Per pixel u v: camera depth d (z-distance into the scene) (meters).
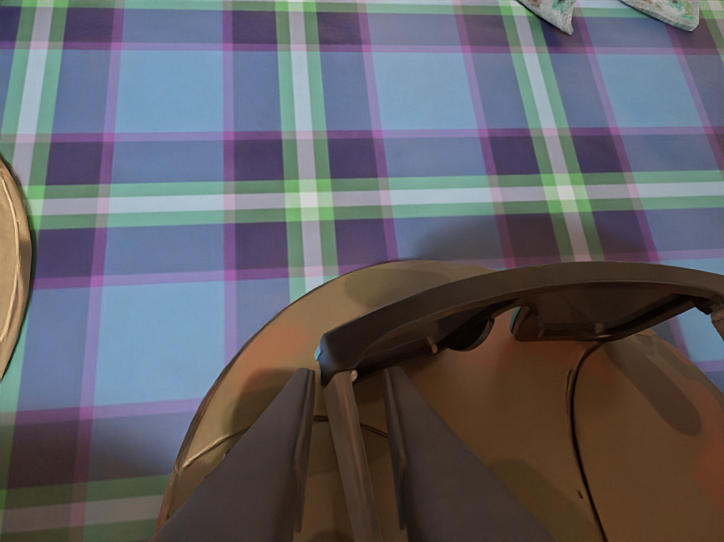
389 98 0.351
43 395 0.264
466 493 0.097
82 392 0.267
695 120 0.372
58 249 0.291
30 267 0.282
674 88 0.381
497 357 0.219
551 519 0.177
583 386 0.218
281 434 0.119
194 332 0.283
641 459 0.197
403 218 0.321
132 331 0.280
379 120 0.344
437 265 0.266
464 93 0.359
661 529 0.183
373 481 0.180
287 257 0.304
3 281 0.268
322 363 0.154
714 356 0.310
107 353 0.275
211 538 0.085
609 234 0.332
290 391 0.143
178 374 0.275
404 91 0.355
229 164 0.321
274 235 0.308
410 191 0.328
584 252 0.325
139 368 0.274
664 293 0.217
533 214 0.331
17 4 0.347
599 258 0.325
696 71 0.389
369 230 0.315
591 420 0.206
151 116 0.327
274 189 0.318
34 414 0.261
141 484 0.255
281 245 0.306
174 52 0.346
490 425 0.196
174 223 0.304
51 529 0.244
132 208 0.305
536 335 0.211
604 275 0.192
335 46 0.362
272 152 0.327
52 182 0.305
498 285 0.176
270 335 0.227
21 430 0.258
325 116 0.341
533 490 0.182
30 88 0.326
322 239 0.310
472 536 0.085
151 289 0.289
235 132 0.330
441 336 0.208
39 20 0.344
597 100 0.369
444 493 0.097
